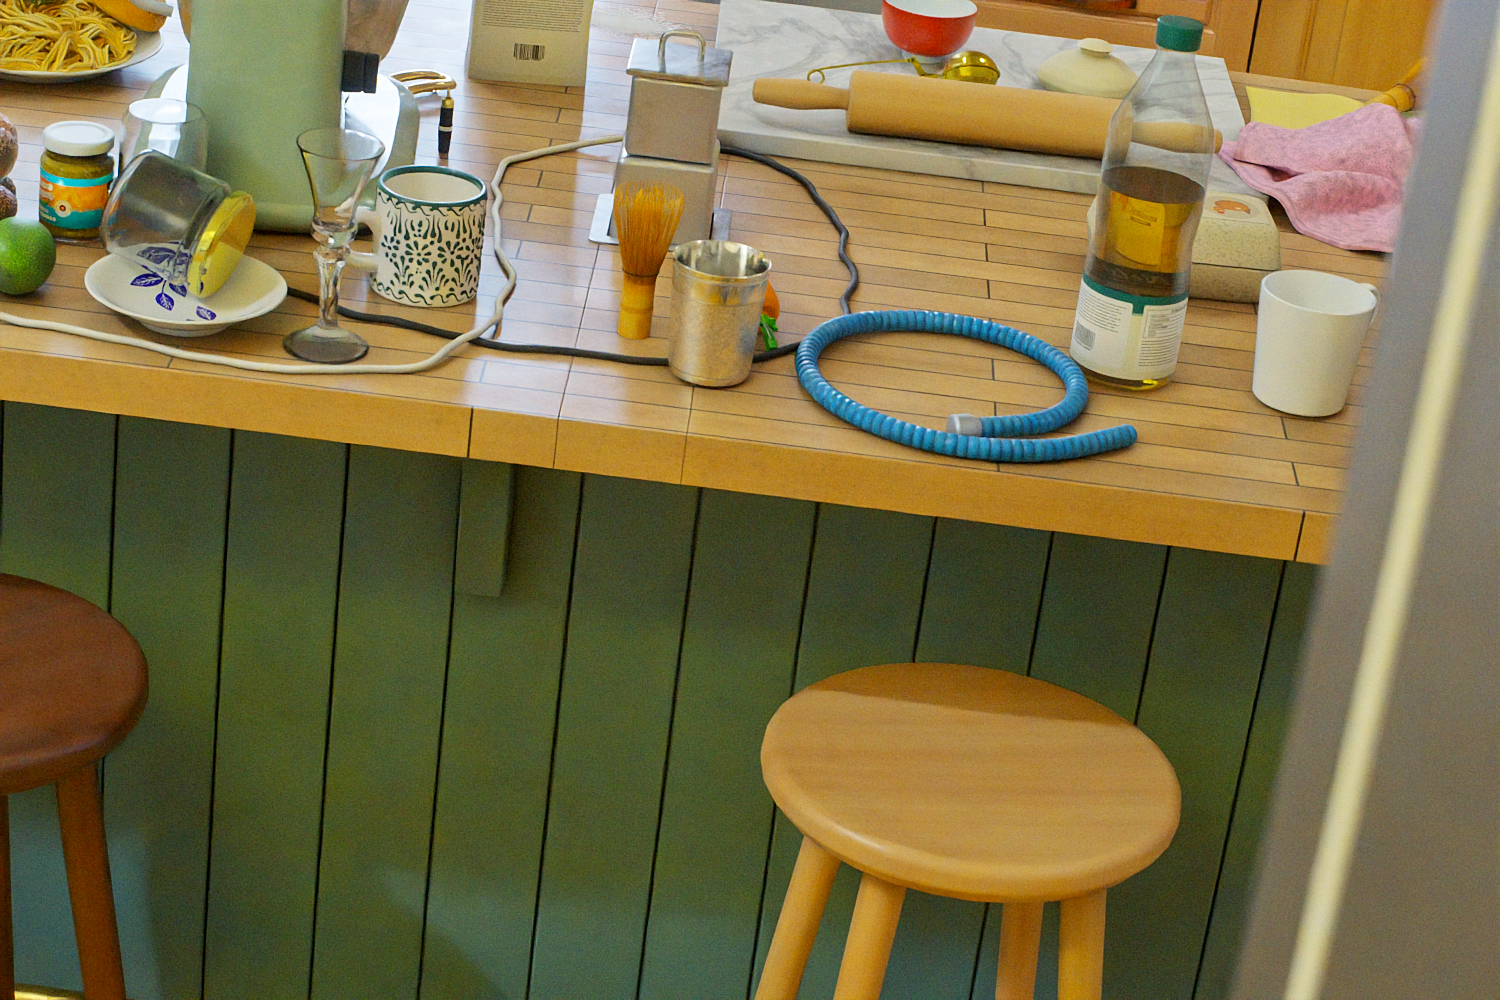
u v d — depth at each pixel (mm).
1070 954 2570
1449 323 488
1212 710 2851
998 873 2452
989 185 3013
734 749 2888
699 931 2966
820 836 2494
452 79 3062
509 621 2848
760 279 2505
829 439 2478
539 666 2864
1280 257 2808
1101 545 2792
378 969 3000
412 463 2791
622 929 2969
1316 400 2607
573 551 2819
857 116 3011
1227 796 2885
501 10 3089
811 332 2613
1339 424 2615
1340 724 528
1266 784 2878
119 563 2843
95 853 2581
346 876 2961
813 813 2499
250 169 2685
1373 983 478
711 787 2905
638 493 2792
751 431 2475
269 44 2644
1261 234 2795
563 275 2705
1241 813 2891
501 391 2488
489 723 2889
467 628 2852
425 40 3200
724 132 3008
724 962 2979
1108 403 2599
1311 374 2595
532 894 2959
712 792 2907
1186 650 2829
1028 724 2656
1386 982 469
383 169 2768
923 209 2937
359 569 2834
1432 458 495
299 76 2656
